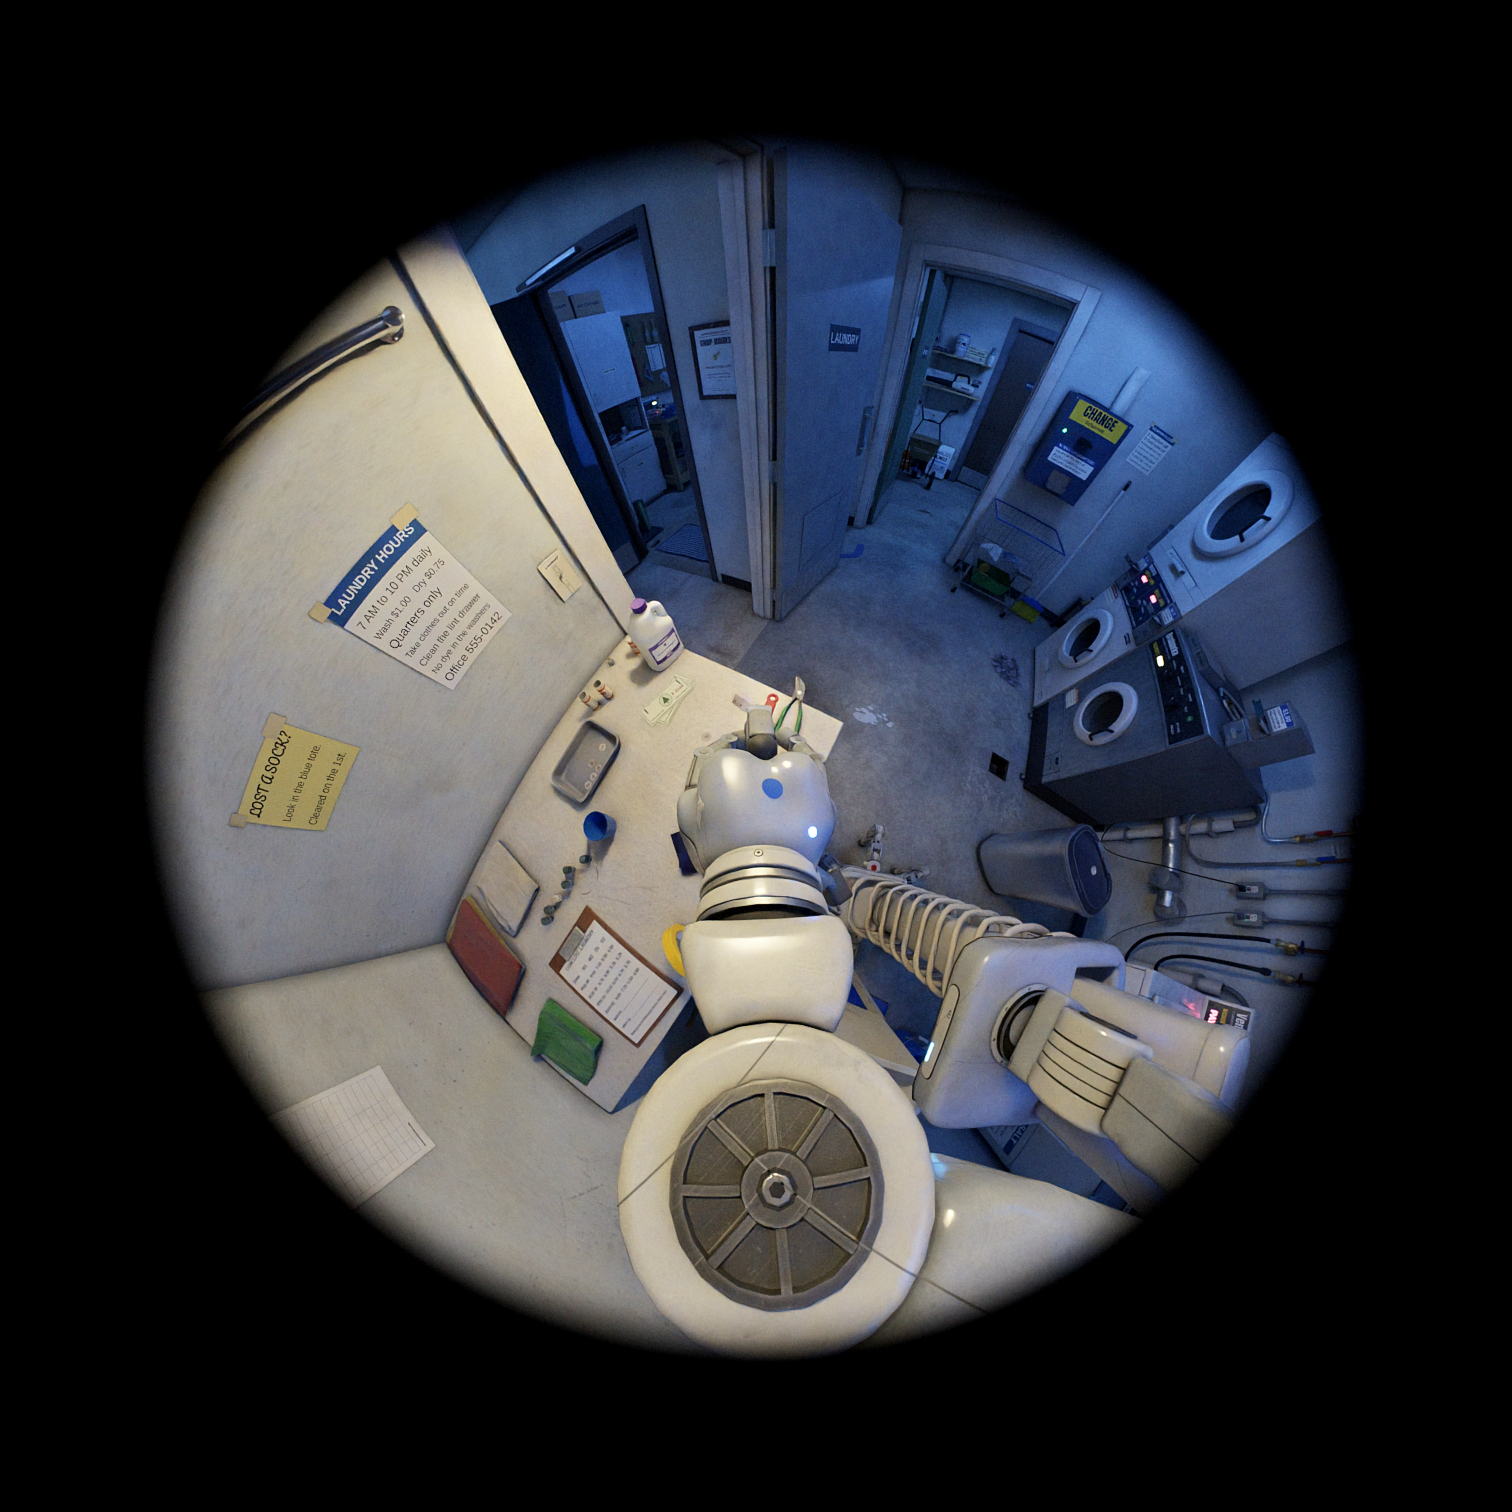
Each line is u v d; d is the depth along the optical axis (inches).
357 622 8.29
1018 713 62.70
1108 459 24.83
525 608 19.34
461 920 20.64
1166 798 26.63
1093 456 26.71
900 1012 42.73
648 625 24.13
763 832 4.68
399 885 15.22
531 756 27.29
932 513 96.13
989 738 61.01
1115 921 32.95
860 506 82.36
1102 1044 4.14
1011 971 9.76
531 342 21.51
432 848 18.26
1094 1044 4.38
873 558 84.17
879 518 93.65
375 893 12.92
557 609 22.33
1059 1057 5.16
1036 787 52.43
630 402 68.55
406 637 11.56
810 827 5.04
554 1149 9.43
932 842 54.34
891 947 29.38
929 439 86.70
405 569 9.66
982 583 70.55
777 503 42.87
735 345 19.87
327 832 8.97
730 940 2.97
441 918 20.33
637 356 59.24
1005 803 55.41
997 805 55.47
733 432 37.94
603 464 55.93
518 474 12.53
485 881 22.52
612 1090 15.89
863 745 62.53
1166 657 24.08
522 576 17.58
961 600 76.79
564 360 28.98
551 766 27.24
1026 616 72.60
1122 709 31.83
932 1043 10.24
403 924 15.75
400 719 13.06
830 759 61.94
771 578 62.04
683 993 19.61
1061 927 43.54
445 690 15.81
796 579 66.30
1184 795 23.13
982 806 55.78
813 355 21.45
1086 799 43.19
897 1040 22.34
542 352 24.41
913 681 67.32
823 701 66.67
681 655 30.69
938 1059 9.26
